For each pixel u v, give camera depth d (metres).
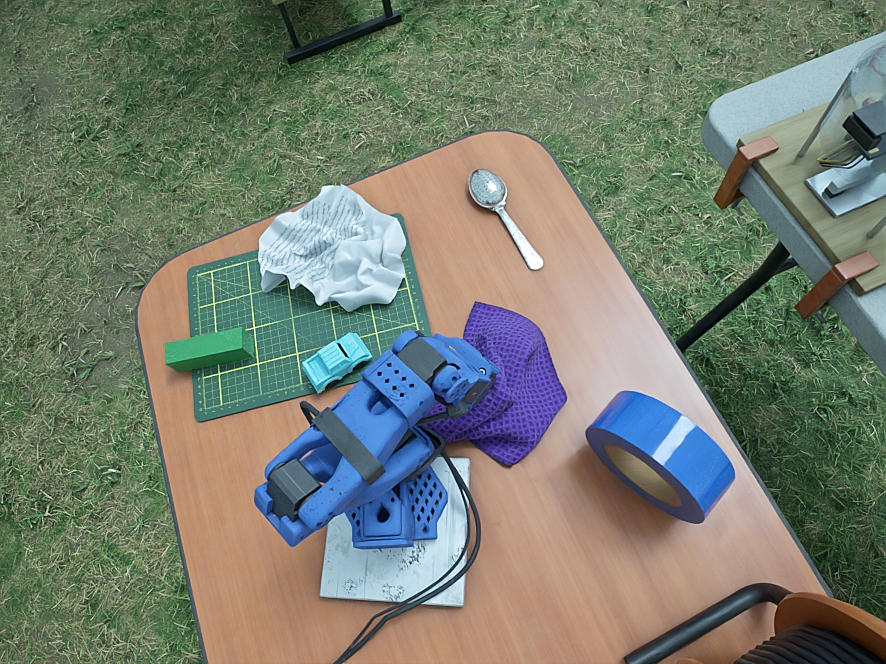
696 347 1.420
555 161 0.781
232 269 0.767
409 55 1.926
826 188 0.687
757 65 1.746
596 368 0.660
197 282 0.765
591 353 0.668
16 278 1.749
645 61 1.800
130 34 2.146
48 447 1.513
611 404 0.552
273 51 2.012
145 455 1.473
